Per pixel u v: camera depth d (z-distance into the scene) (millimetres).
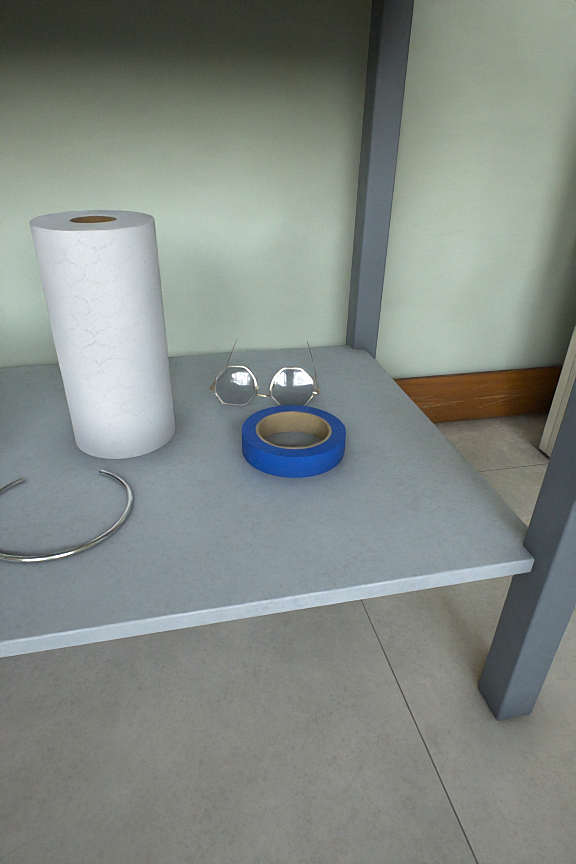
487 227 905
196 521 498
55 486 540
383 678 590
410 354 996
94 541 466
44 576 437
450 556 465
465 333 998
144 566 448
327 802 484
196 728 539
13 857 444
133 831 462
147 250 507
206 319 881
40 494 528
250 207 810
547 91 818
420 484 553
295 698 568
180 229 804
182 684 580
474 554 467
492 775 506
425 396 1035
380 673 595
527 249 941
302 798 486
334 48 732
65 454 590
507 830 467
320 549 469
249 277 862
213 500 525
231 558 458
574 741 534
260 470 569
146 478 554
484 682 566
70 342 521
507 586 708
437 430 648
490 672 552
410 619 659
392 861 446
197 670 595
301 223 837
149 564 450
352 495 536
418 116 797
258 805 480
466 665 606
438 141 820
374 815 475
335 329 938
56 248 476
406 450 608
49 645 393
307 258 866
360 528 494
